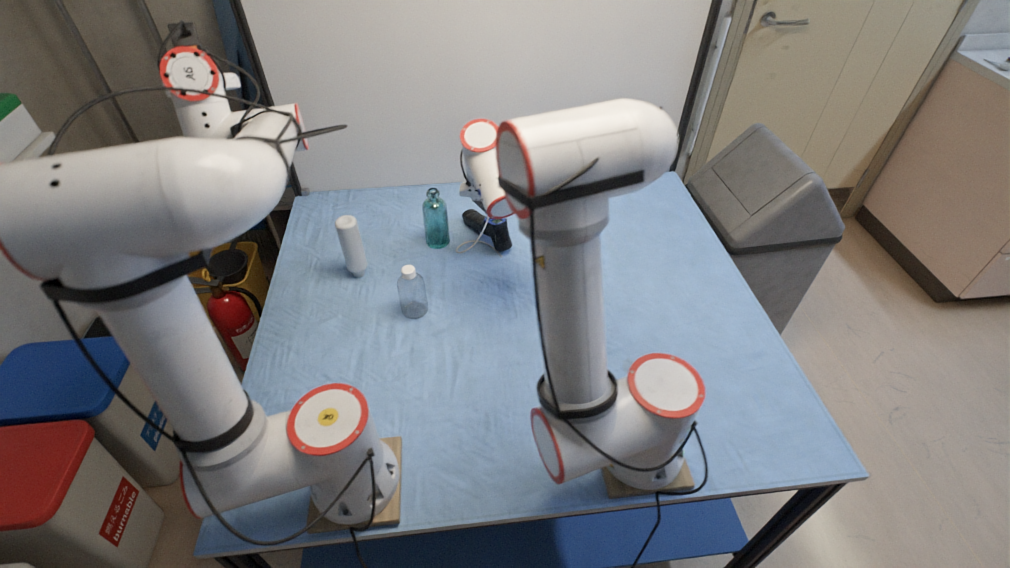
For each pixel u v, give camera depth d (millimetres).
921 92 2185
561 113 594
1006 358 2027
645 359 828
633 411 767
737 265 1609
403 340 1146
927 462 1725
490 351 1124
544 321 690
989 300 2248
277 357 1114
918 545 1541
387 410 1021
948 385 1939
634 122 592
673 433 788
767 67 2034
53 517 1166
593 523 1368
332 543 889
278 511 883
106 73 1803
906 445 1768
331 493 807
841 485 970
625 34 1326
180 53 792
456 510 883
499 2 1240
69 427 1276
